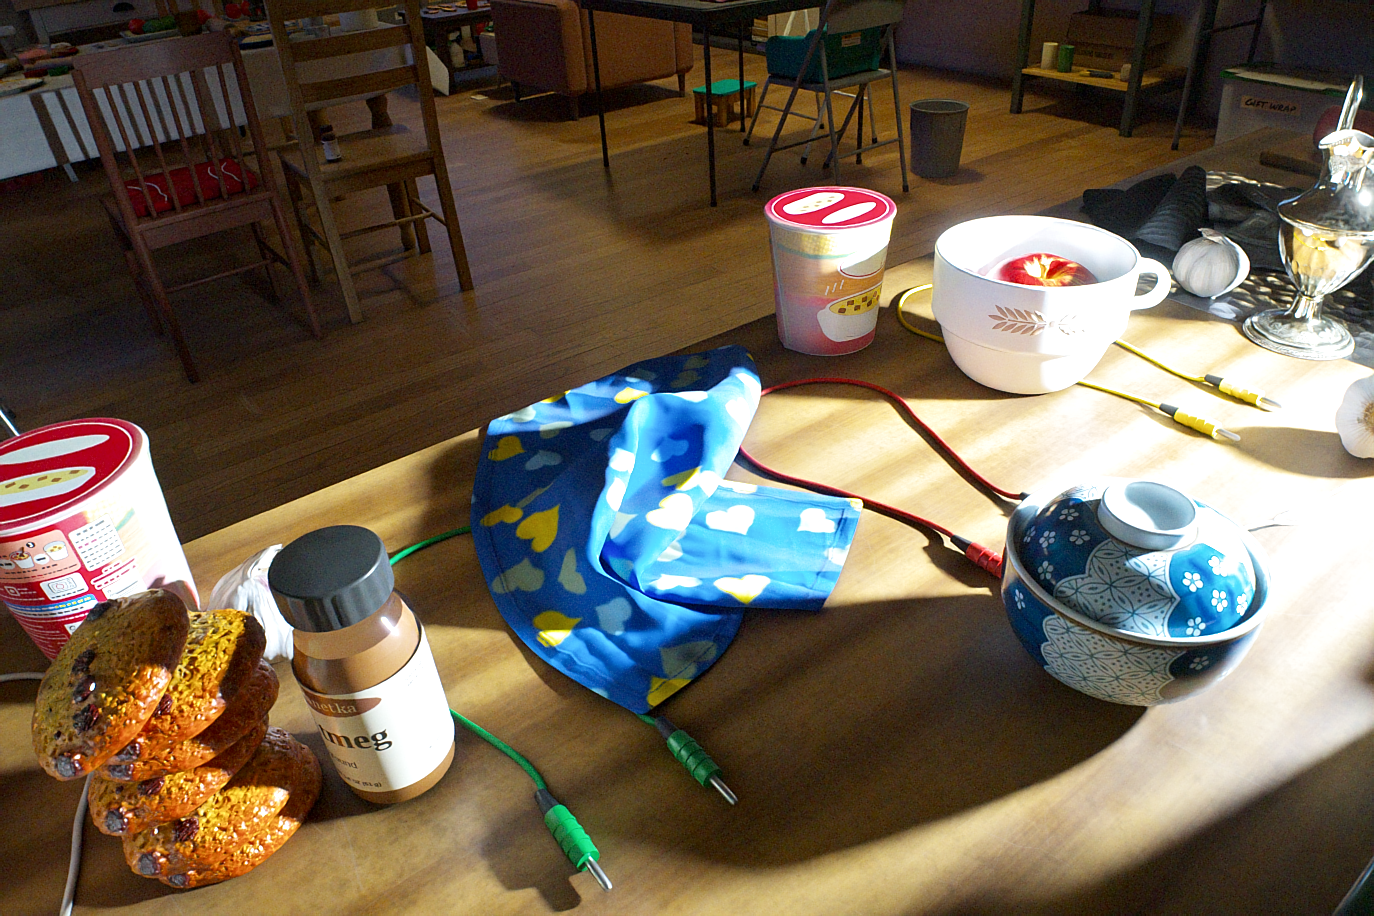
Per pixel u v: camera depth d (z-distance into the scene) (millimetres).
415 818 329
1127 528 325
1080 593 325
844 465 503
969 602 408
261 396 2412
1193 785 322
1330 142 526
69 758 265
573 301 2814
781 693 370
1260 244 716
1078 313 498
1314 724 340
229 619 316
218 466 2130
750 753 346
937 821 317
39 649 411
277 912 300
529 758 349
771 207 592
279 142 4824
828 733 352
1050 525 347
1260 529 438
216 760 303
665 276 2941
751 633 400
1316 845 298
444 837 322
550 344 2573
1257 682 359
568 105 5115
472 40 7239
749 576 421
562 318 2714
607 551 430
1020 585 342
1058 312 497
